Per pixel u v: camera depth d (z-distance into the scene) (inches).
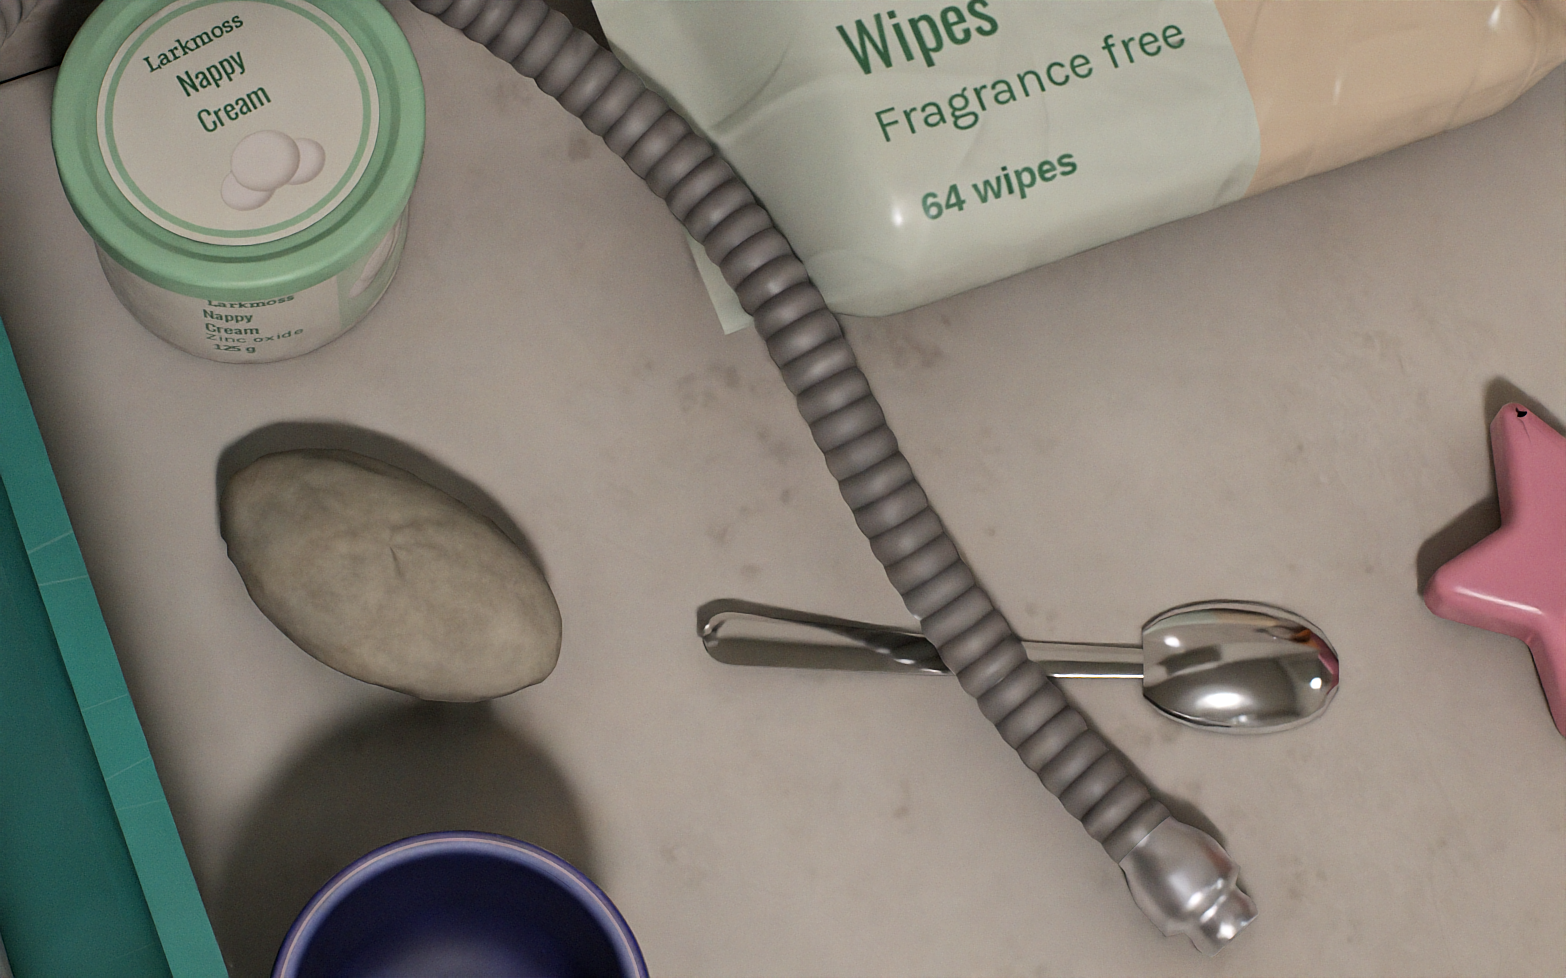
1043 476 33.75
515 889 30.62
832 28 32.64
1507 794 33.16
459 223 34.09
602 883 32.38
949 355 34.03
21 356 33.44
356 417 33.48
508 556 32.10
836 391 32.35
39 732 32.31
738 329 33.00
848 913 32.44
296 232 31.58
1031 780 32.91
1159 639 33.21
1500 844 33.01
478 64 34.57
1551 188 34.94
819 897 32.47
